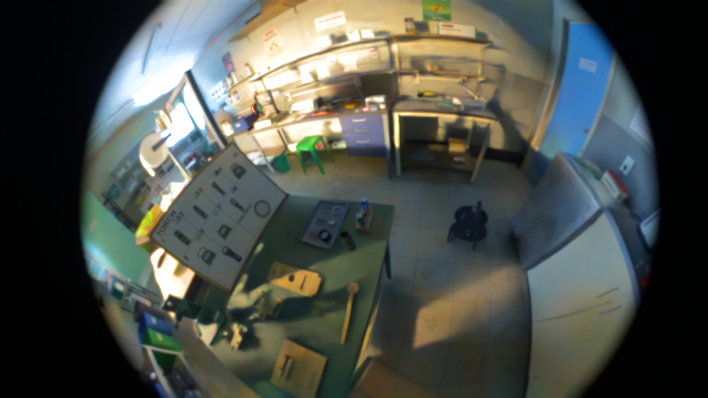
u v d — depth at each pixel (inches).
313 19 39.64
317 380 8.32
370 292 14.19
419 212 57.56
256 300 13.64
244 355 9.50
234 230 16.69
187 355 20.83
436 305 36.07
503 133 59.50
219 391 15.57
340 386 8.20
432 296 37.96
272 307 13.63
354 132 57.52
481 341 26.39
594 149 17.73
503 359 20.80
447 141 73.77
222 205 15.90
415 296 38.86
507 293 32.65
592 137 17.62
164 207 19.67
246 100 76.40
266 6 27.50
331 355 10.31
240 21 35.10
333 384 8.34
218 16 24.03
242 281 15.81
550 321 16.50
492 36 30.55
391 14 35.65
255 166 20.66
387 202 62.93
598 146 15.92
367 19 38.74
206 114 13.75
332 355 10.31
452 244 47.15
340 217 20.78
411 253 47.71
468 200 57.55
